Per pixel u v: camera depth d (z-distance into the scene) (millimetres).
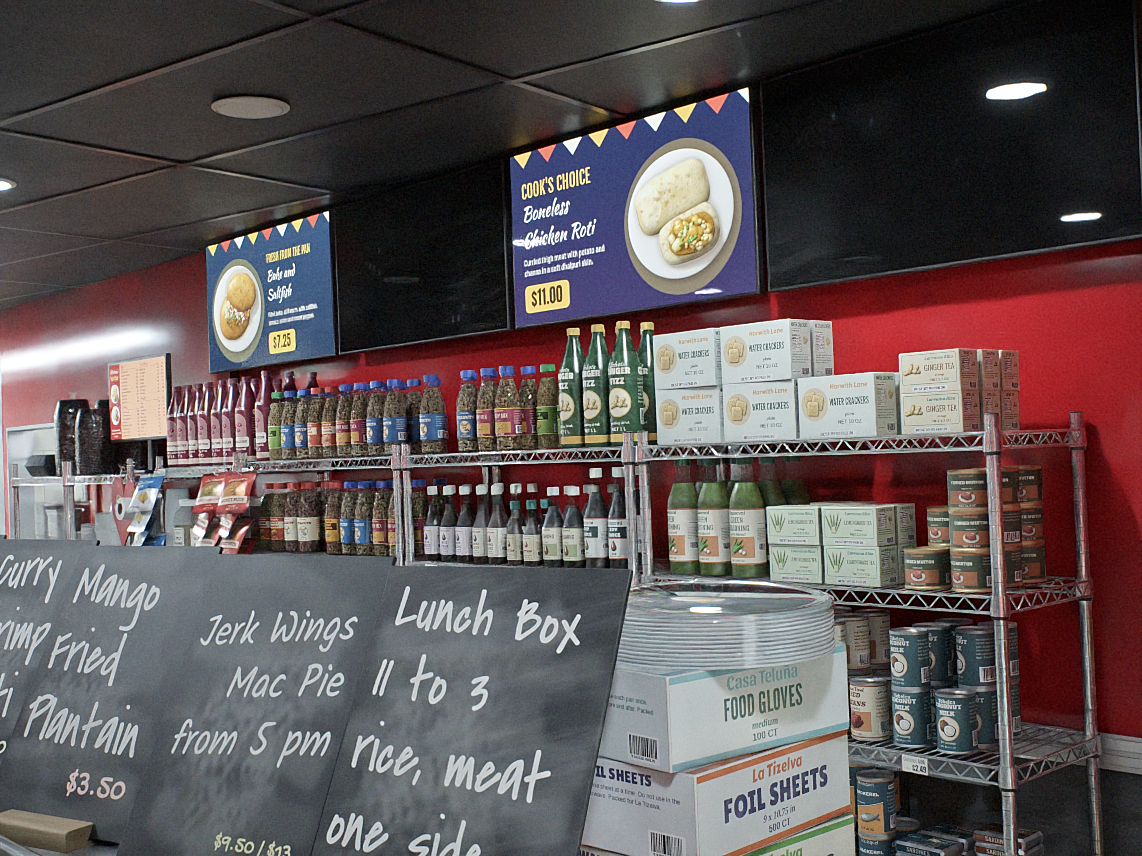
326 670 1158
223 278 4980
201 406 4629
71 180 3907
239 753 1164
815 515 2676
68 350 6293
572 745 919
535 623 982
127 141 3470
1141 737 2530
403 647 1033
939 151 2731
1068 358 2627
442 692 994
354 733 1017
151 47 2697
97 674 1420
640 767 975
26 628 1638
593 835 1009
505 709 960
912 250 2782
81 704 1410
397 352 4313
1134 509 2534
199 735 1198
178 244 5109
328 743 1118
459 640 1009
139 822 1186
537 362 3804
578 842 883
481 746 955
